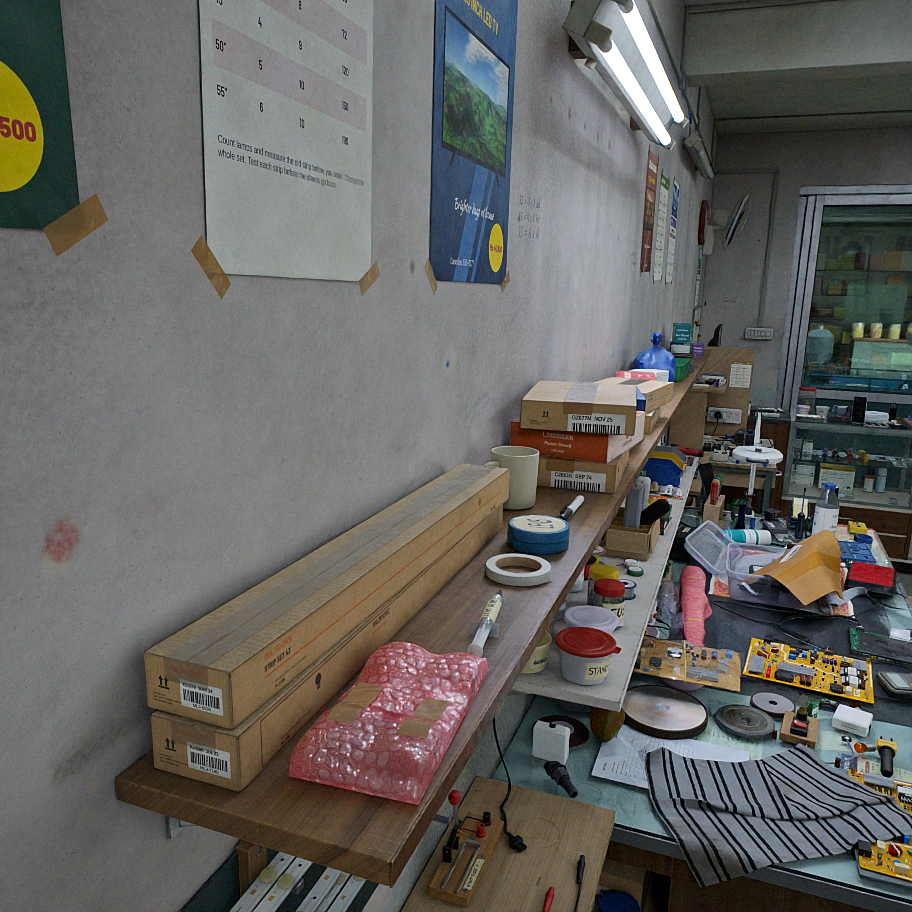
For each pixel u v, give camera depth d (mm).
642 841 1419
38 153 451
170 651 561
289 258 704
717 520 3061
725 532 2901
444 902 1170
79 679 524
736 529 2929
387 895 1102
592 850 1283
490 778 1560
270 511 721
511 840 1286
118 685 559
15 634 472
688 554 2765
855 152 5875
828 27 3218
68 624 510
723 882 1402
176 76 551
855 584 2502
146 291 545
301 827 516
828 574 2321
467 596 892
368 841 504
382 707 623
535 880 1217
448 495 970
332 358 799
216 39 584
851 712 1774
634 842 1425
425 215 982
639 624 1670
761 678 1959
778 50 3297
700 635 2143
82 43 474
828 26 3217
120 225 517
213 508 641
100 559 530
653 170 2897
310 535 794
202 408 614
